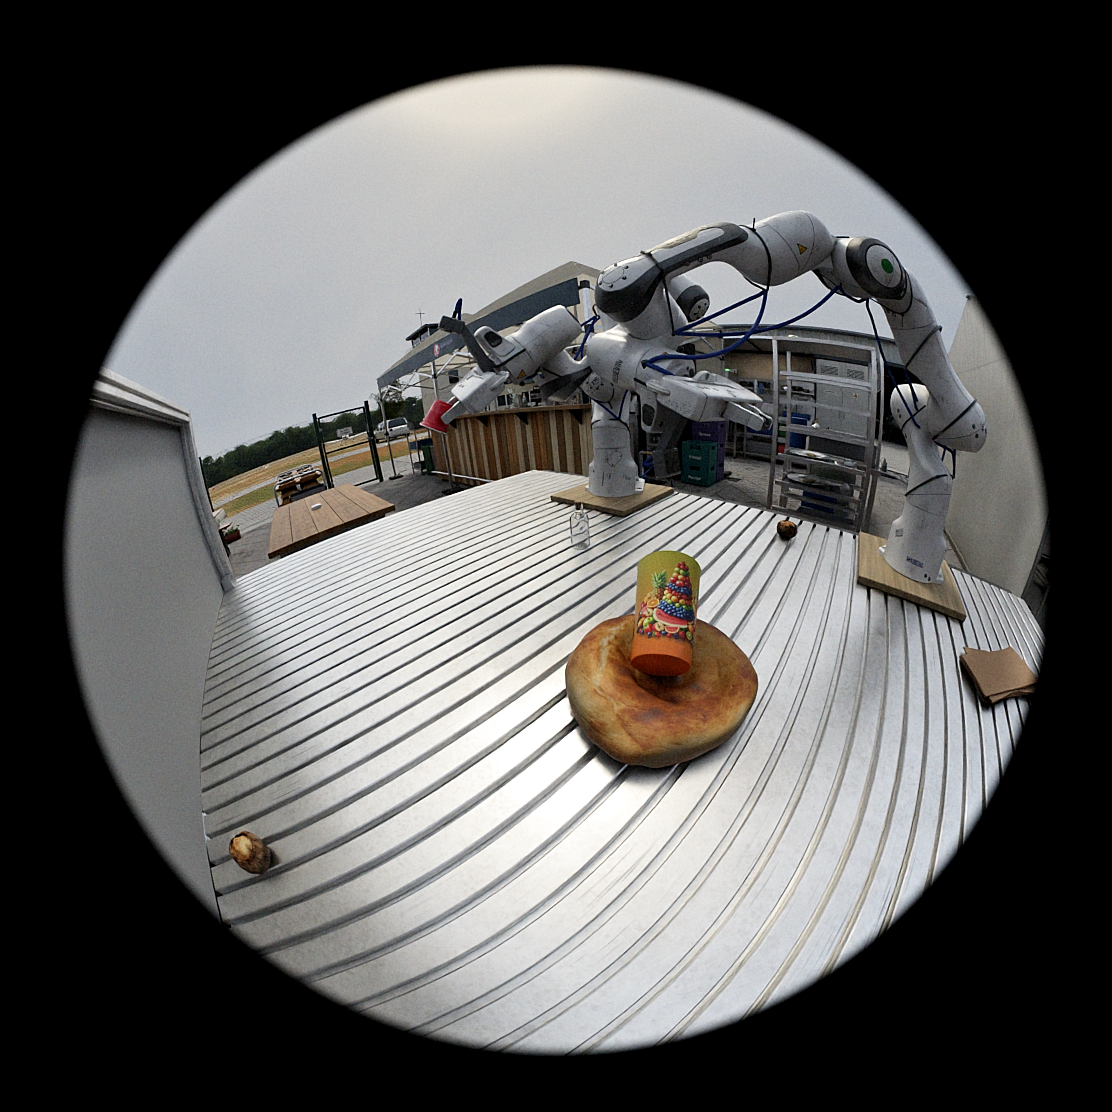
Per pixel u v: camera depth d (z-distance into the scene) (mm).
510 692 393
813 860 154
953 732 177
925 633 335
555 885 190
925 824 114
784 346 1407
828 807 201
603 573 631
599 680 335
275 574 771
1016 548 768
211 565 644
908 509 441
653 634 338
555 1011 85
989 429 1100
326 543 943
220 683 383
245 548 4048
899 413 412
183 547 463
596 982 110
